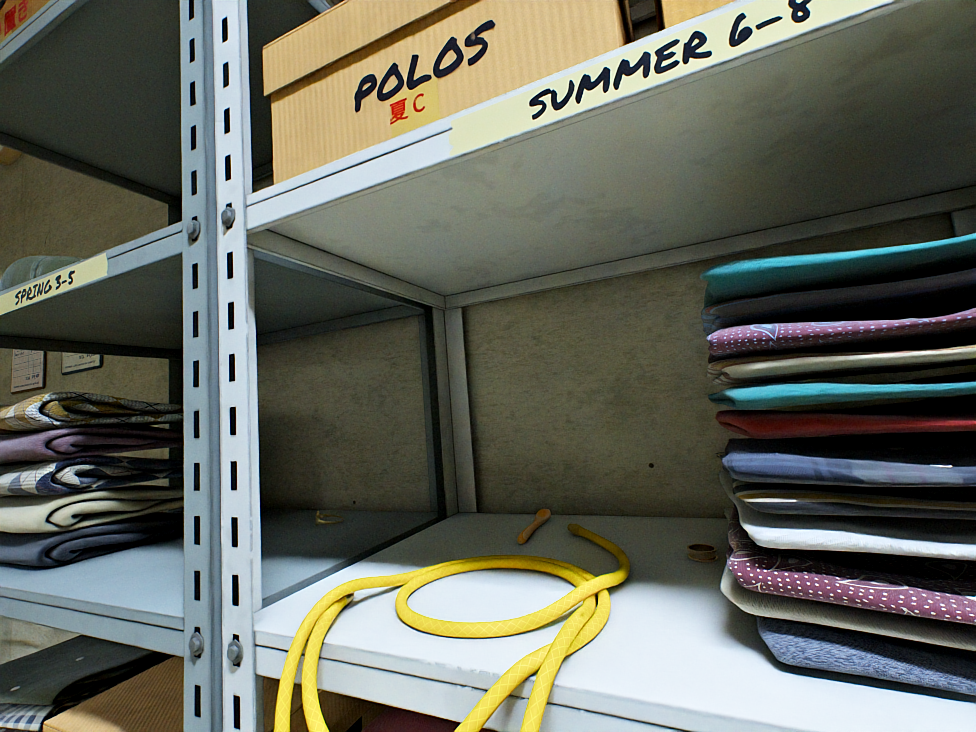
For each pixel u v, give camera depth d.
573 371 0.751
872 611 0.279
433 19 0.384
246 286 0.433
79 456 0.697
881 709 0.243
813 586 0.274
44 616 0.546
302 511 0.936
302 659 0.374
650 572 0.456
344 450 0.945
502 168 0.412
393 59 0.400
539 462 0.765
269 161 1.063
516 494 0.778
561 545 0.567
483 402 0.817
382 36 0.401
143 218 1.317
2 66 0.716
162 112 0.876
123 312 0.774
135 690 0.620
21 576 0.636
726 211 0.553
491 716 0.303
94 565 0.659
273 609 0.442
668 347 0.692
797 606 0.288
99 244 1.408
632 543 0.552
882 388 0.263
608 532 0.606
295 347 1.025
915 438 0.385
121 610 0.483
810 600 0.292
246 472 0.414
